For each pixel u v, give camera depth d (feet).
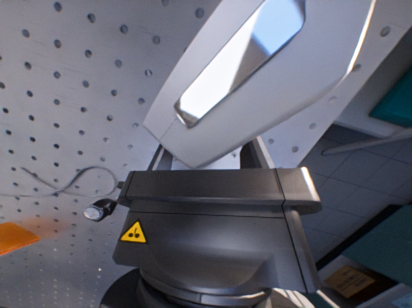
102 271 1.159
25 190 0.864
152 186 0.178
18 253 1.137
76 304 1.425
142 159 0.727
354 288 3.139
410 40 1.477
